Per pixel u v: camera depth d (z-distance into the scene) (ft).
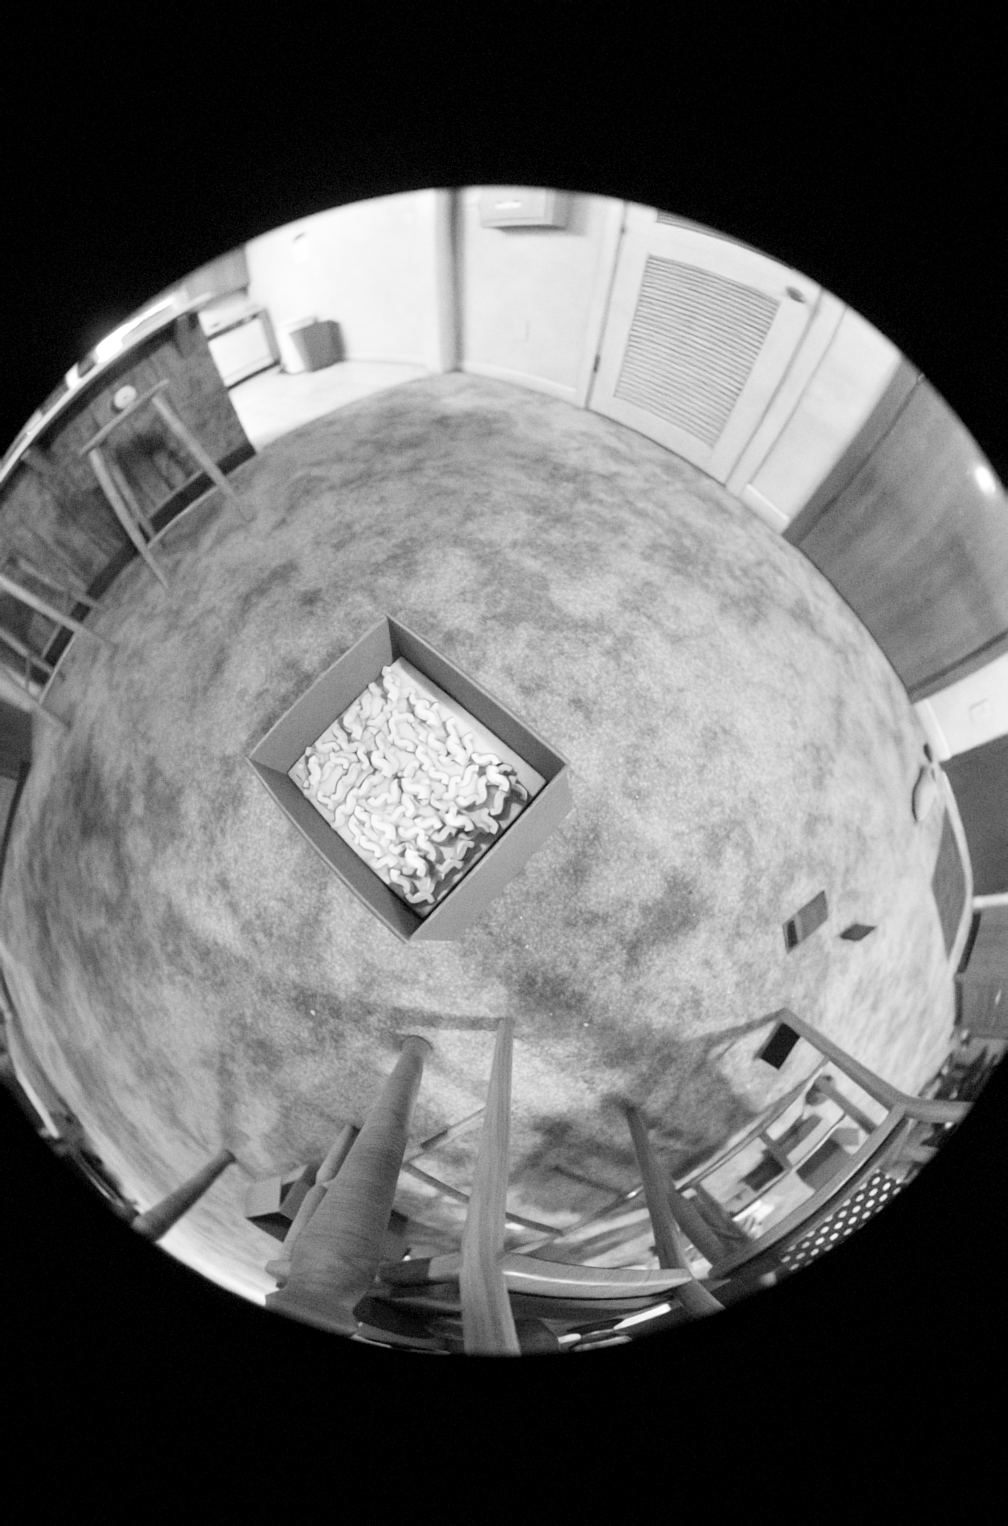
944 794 2.123
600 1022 1.723
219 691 2.117
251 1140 1.323
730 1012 1.713
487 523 2.483
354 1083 1.575
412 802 1.498
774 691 2.234
